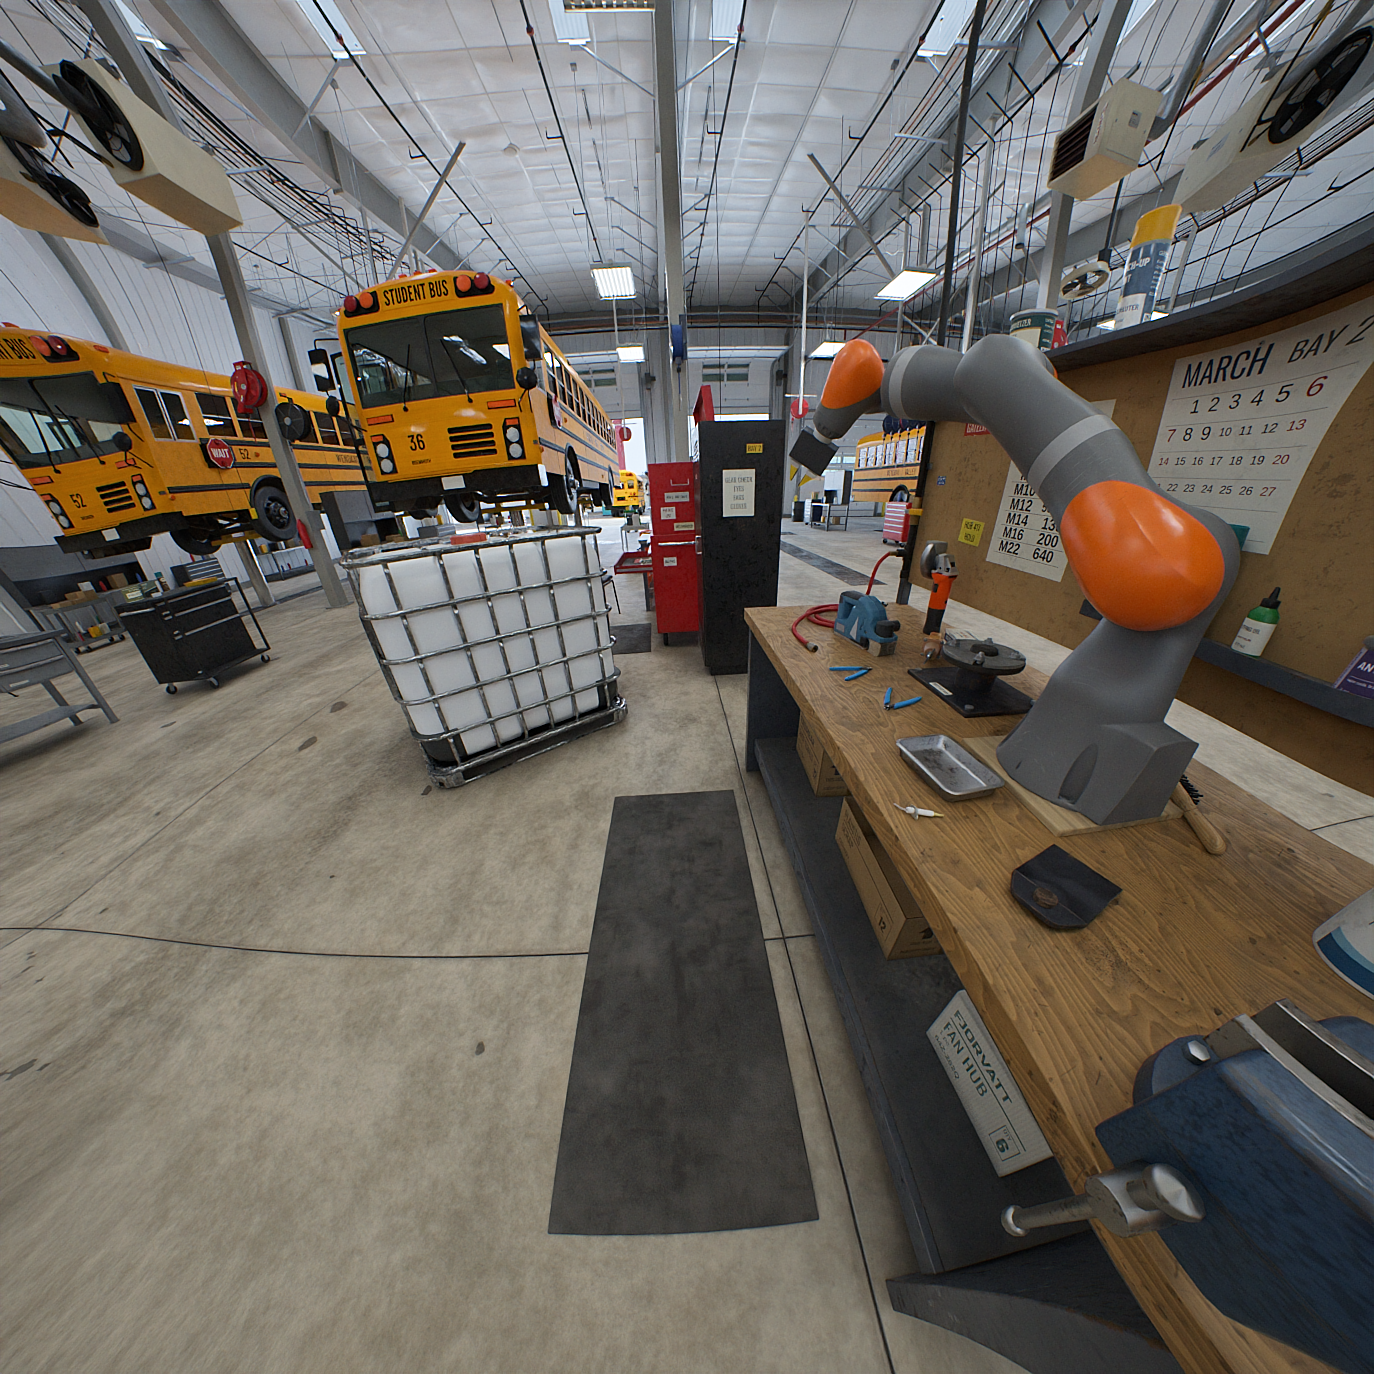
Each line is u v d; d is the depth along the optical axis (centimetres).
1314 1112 14.9
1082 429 49.7
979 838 56.6
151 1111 78.2
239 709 307.9
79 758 241.1
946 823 59.7
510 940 133.2
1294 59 295.6
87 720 303.0
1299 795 160.0
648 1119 89.0
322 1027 104.7
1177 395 61.2
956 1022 75.0
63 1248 61.6
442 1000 114.8
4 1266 61.1
